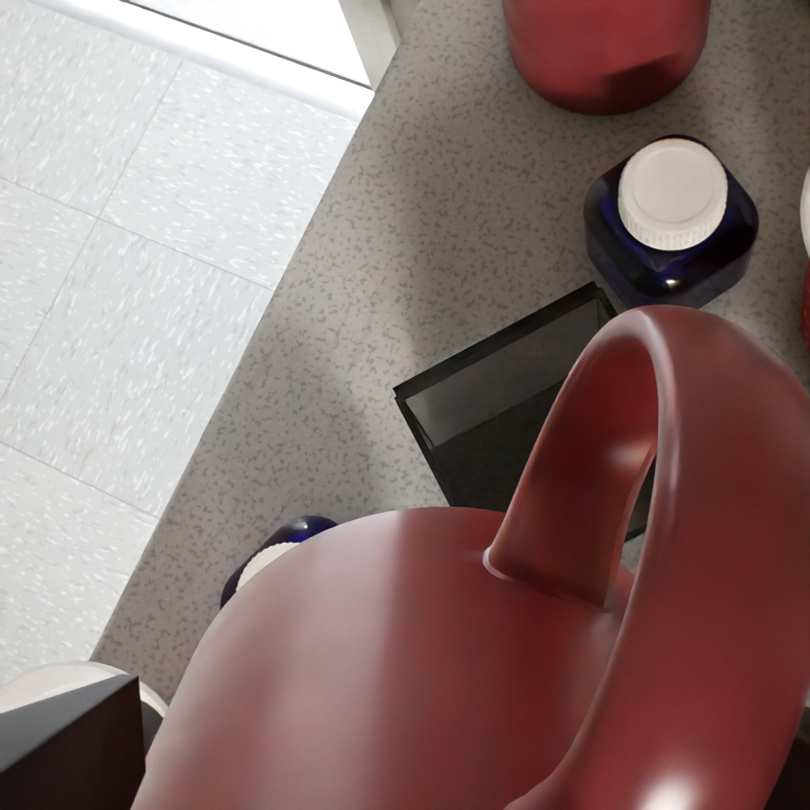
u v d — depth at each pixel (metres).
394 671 0.124
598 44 0.440
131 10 1.622
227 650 0.149
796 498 0.092
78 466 1.473
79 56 1.619
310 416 0.483
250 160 1.536
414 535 0.160
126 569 1.430
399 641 0.130
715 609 0.086
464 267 0.487
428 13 0.519
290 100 1.548
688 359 0.103
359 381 0.483
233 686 0.135
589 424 0.149
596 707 0.088
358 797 0.103
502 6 0.474
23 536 1.462
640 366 0.137
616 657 0.087
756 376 0.102
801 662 0.087
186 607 0.472
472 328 0.480
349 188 0.505
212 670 0.147
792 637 0.087
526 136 0.497
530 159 0.494
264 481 0.479
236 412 0.489
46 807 0.087
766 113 0.481
